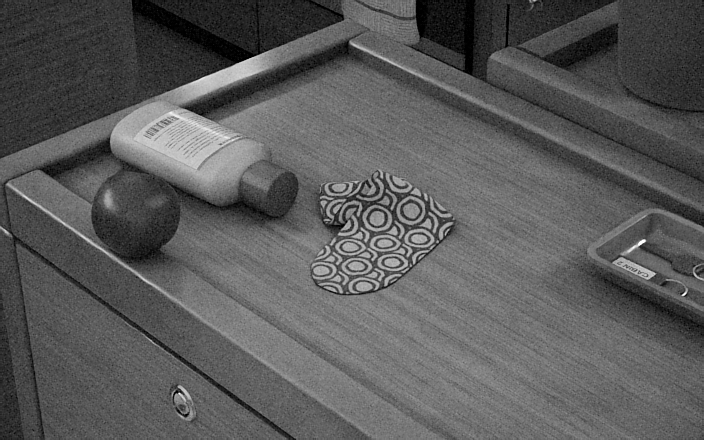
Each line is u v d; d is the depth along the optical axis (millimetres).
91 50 2112
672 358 1100
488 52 2836
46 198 1255
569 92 1354
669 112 1364
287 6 3231
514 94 1401
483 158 1331
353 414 1028
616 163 1293
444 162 1326
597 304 1154
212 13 3446
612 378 1082
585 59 1450
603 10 1486
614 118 1323
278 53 1465
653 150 1303
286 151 1344
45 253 1269
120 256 1185
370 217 1235
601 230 1237
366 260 1201
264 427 1113
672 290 1163
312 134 1368
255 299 1163
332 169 1318
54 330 1317
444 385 1077
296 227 1244
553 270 1191
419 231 1231
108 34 2119
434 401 1063
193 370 1162
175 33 3629
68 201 1251
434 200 1236
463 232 1236
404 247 1215
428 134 1366
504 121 1368
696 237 1199
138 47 3571
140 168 1302
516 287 1173
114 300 1209
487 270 1192
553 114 1363
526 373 1087
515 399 1064
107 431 1314
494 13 2785
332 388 1051
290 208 1268
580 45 1440
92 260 1211
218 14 3430
